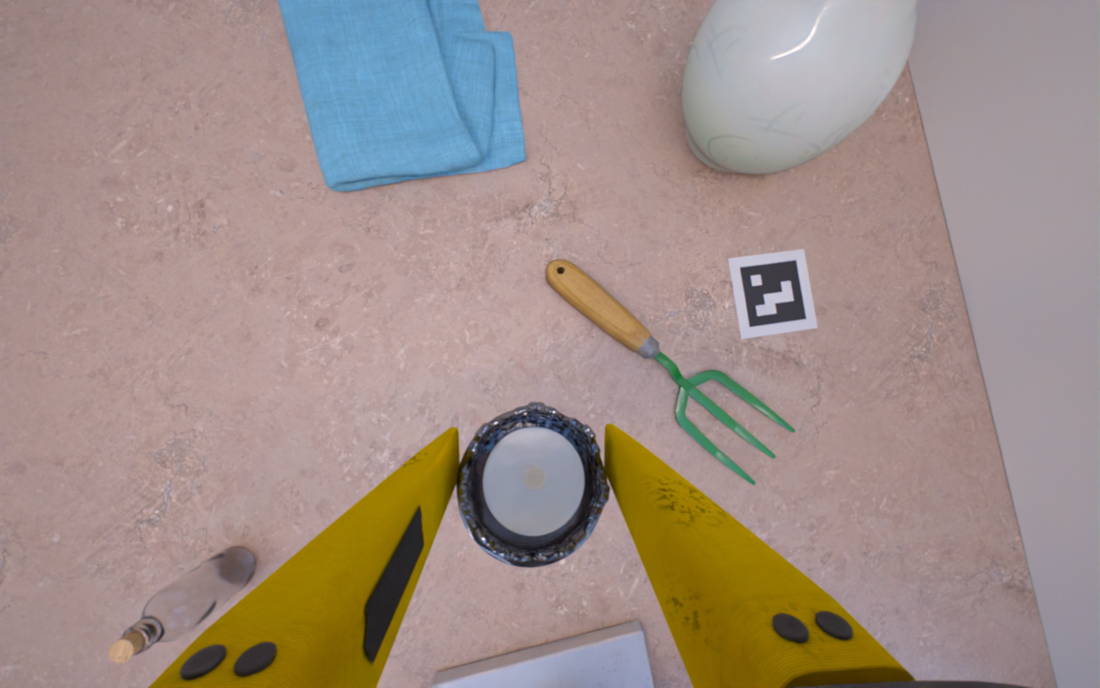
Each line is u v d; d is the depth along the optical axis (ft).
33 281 1.146
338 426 1.190
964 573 1.324
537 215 1.278
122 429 1.142
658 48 1.345
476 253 1.254
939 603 1.311
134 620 1.116
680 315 1.297
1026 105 1.132
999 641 1.320
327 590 0.202
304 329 1.199
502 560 0.446
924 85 1.379
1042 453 1.246
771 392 1.306
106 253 1.166
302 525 1.166
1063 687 1.307
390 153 1.147
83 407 1.137
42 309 1.144
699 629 0.223
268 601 0.193
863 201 1.374
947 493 1.336
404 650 1.169
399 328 1.222
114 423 1.141
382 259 1.230
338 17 1.203
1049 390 1.200
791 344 1.322
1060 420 1.188
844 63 0.831
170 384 1.159
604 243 1.290
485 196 1.268
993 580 1.331
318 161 1.175
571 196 1.290
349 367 1.203
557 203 1.285
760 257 1.330
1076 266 1.094
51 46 1.188
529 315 1.257
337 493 1.179
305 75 1.172
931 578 1.313
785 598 0.193
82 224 1.166
